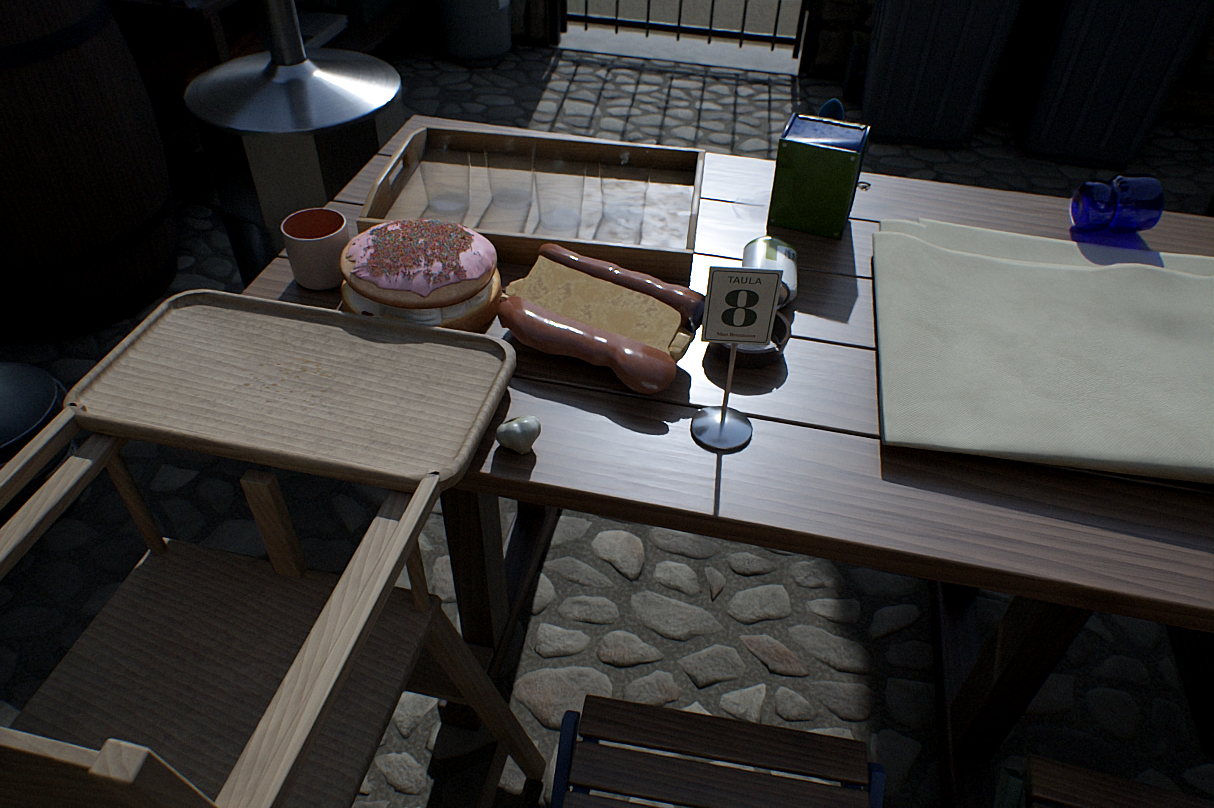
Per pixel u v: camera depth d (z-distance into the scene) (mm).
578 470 901
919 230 1270
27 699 1497
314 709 654
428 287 1015
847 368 1038
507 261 1181
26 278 2050
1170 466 867
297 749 630
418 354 986
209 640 931
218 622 948
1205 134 3362
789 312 1119
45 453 854
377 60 1693
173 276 2421
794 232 1268
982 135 3299
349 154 1544
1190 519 876
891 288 1117
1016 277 1190
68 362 2154
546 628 1630
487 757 1447
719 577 1729
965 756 1403
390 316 1046
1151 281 1161
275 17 1488
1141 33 2783
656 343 982
